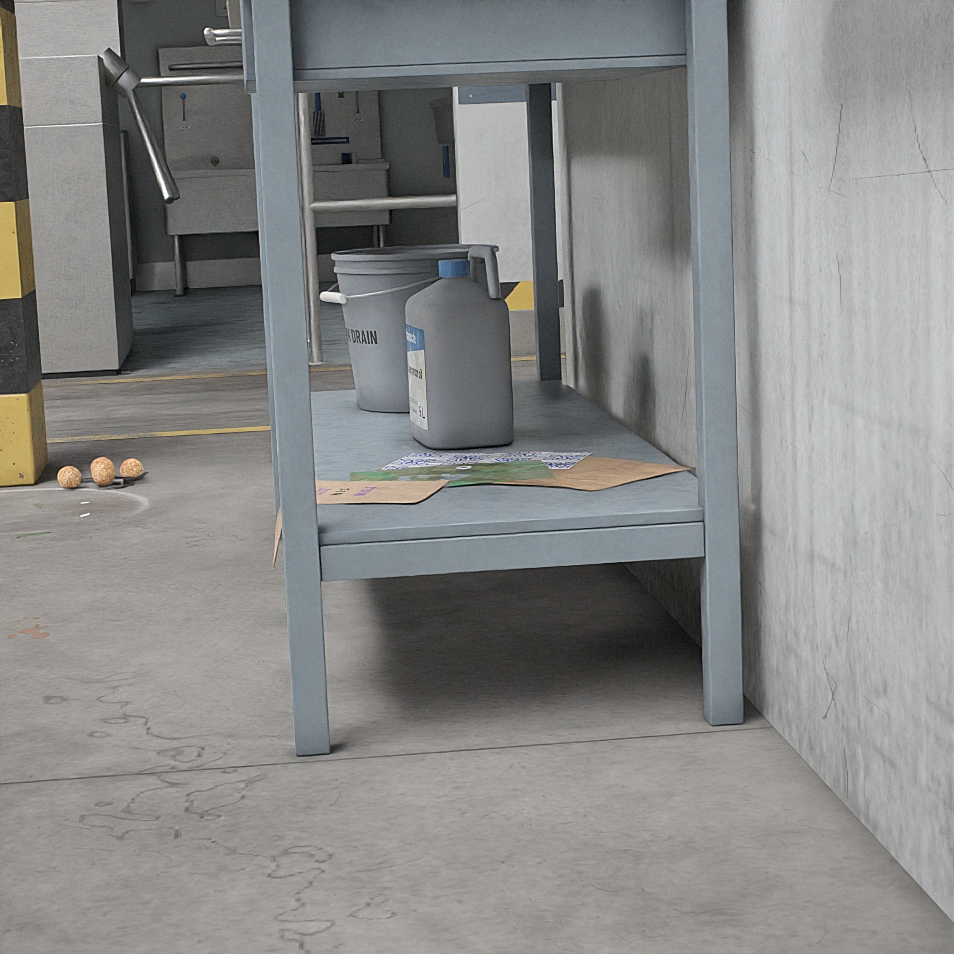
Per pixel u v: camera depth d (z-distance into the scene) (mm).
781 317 2233
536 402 3370
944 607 1748
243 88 10468
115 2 6929
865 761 2012
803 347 2151
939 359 1723
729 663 2379
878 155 1855
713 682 2381
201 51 10417
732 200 2426
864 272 1920
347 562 2316
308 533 2301
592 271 3454
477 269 3000
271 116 2228
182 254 10515
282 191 2241
